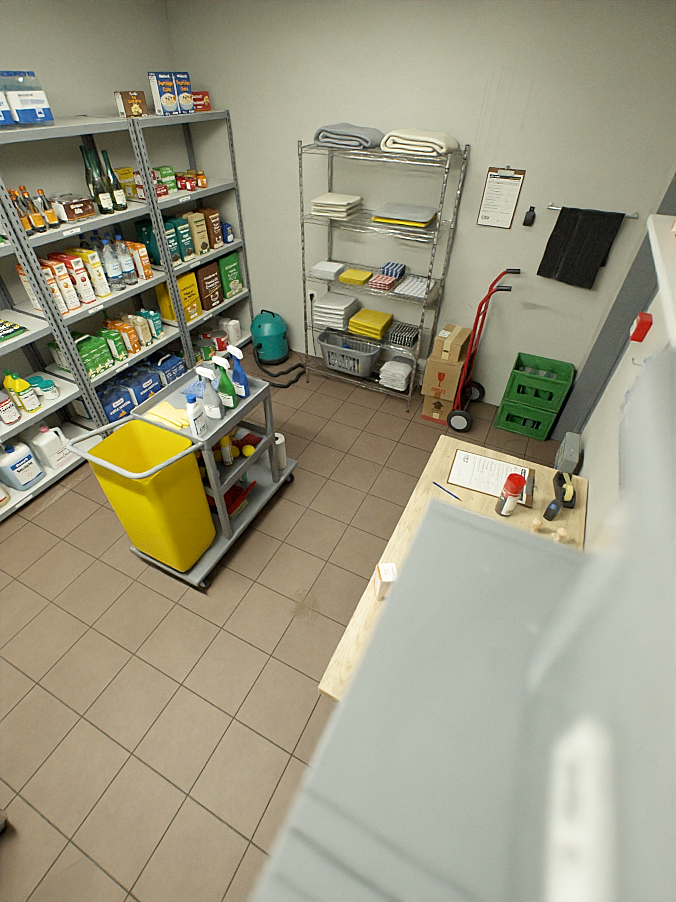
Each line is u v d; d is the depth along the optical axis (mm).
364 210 3167
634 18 2056
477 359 3467
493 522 428
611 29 2109
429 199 2926
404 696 308
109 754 1762
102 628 2155
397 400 3675
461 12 2311
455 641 338
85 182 2842
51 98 2520
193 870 1511
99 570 2402
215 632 2147
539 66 2300
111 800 1652
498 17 2260
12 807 1632
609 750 148
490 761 280
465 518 432
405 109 2684
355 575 2400
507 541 411
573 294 2876
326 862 243
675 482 127
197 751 1774
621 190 2450
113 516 2690
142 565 2429
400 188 2967
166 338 3314
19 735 1807
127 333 3012
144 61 2942
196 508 2058
